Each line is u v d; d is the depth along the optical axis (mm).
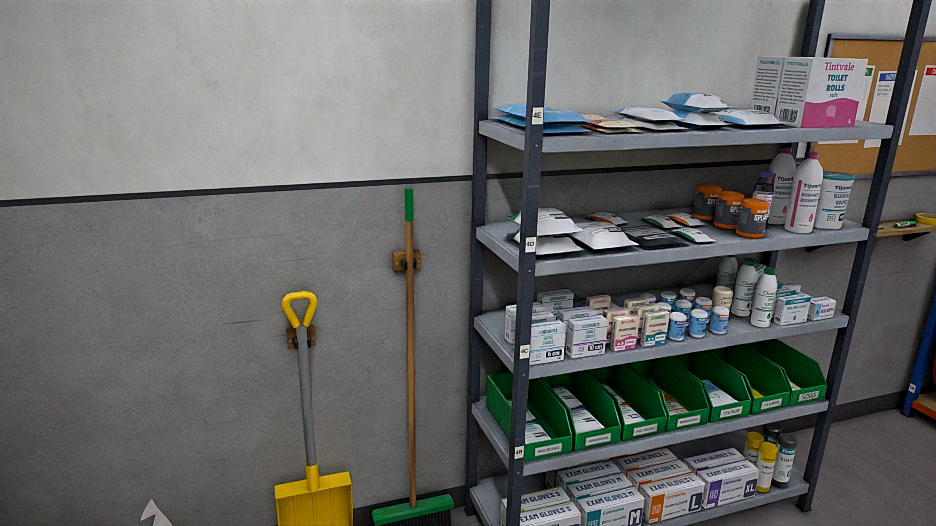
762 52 2255
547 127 1639
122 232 1758
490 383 2164
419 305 2128
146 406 1934
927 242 2862
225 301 1912
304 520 2197
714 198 2123
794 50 2297
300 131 1828
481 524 2373
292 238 1918
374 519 2239
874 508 2483
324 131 1850
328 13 1754
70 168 1668
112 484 1977
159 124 1704
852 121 1931
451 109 1953
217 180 1797
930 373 3183
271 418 2083
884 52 2421
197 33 1666
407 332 2077
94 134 1662
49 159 1646
